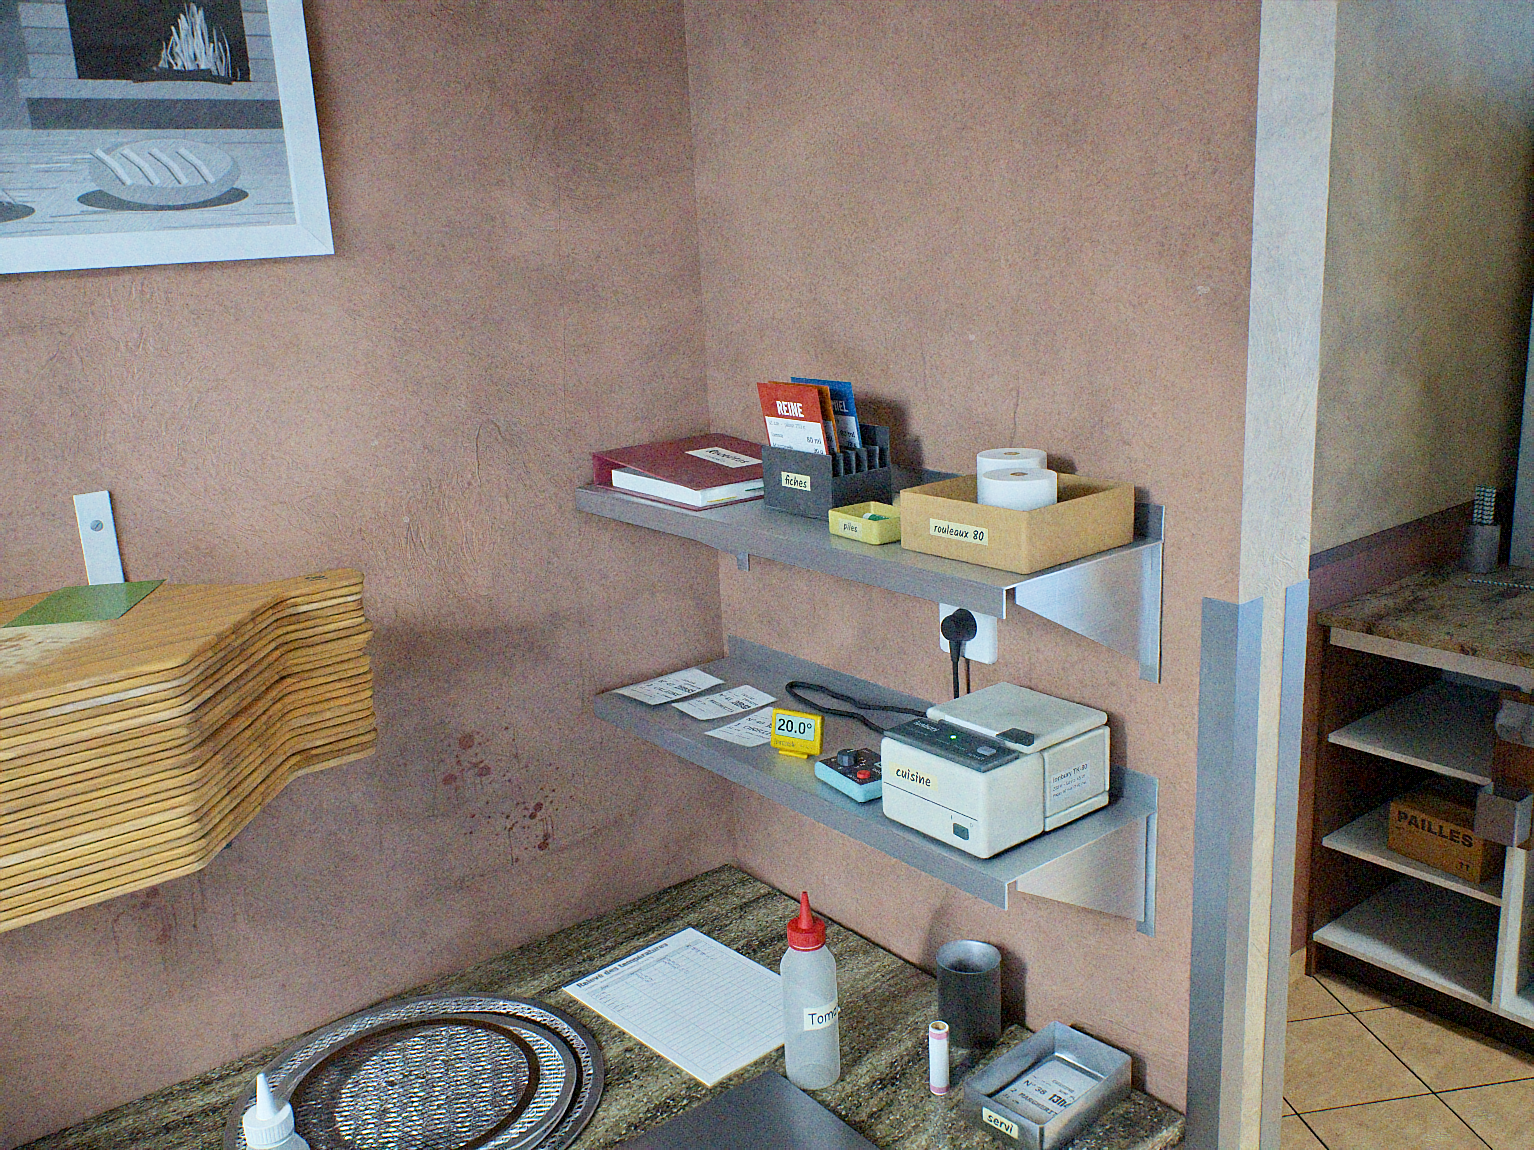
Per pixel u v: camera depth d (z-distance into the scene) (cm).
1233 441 127.5
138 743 114.9
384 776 171.4
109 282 142.5
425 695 173.0
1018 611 153.4
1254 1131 150.5
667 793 199.8
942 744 136.5
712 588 198.5
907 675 170.5
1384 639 296.2
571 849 191.0
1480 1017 302.4
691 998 172.1
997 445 151.0
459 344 167.8
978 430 152.8
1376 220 292.8
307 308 155.6
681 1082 156.2
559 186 172.5
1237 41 119.3
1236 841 137.5
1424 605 304.1
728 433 190.2
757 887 200.7
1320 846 320.0
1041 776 135.9
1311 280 128.9
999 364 148.4
